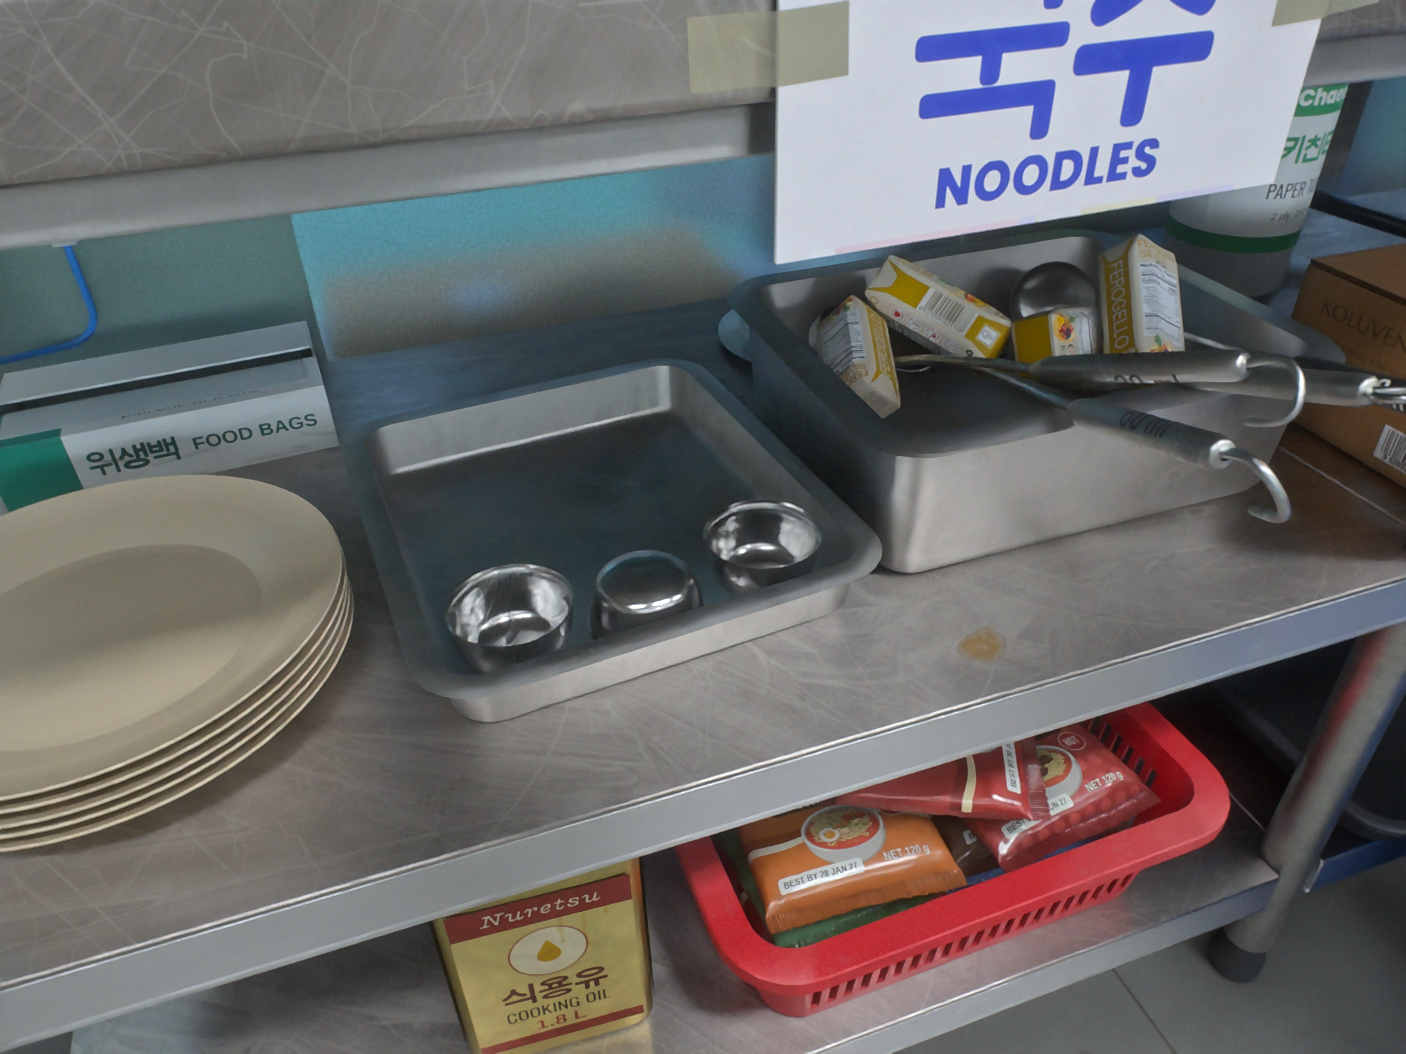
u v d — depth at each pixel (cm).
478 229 264.1
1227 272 96.0
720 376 86.8
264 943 46.1
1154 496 66.2
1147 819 79.0
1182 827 70.8
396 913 48.0
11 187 25.8
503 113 27.7
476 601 58.3
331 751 52.6
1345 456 73.8
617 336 94.1
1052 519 64.0
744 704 54.7
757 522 64.1
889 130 31.4
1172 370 53.9
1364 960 91.9
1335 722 73.0
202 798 50.3
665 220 266.3
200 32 24.4
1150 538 66.1
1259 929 85.9
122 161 25.4
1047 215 35.1
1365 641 69.2
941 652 57.7
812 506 63.7
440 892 48.3
